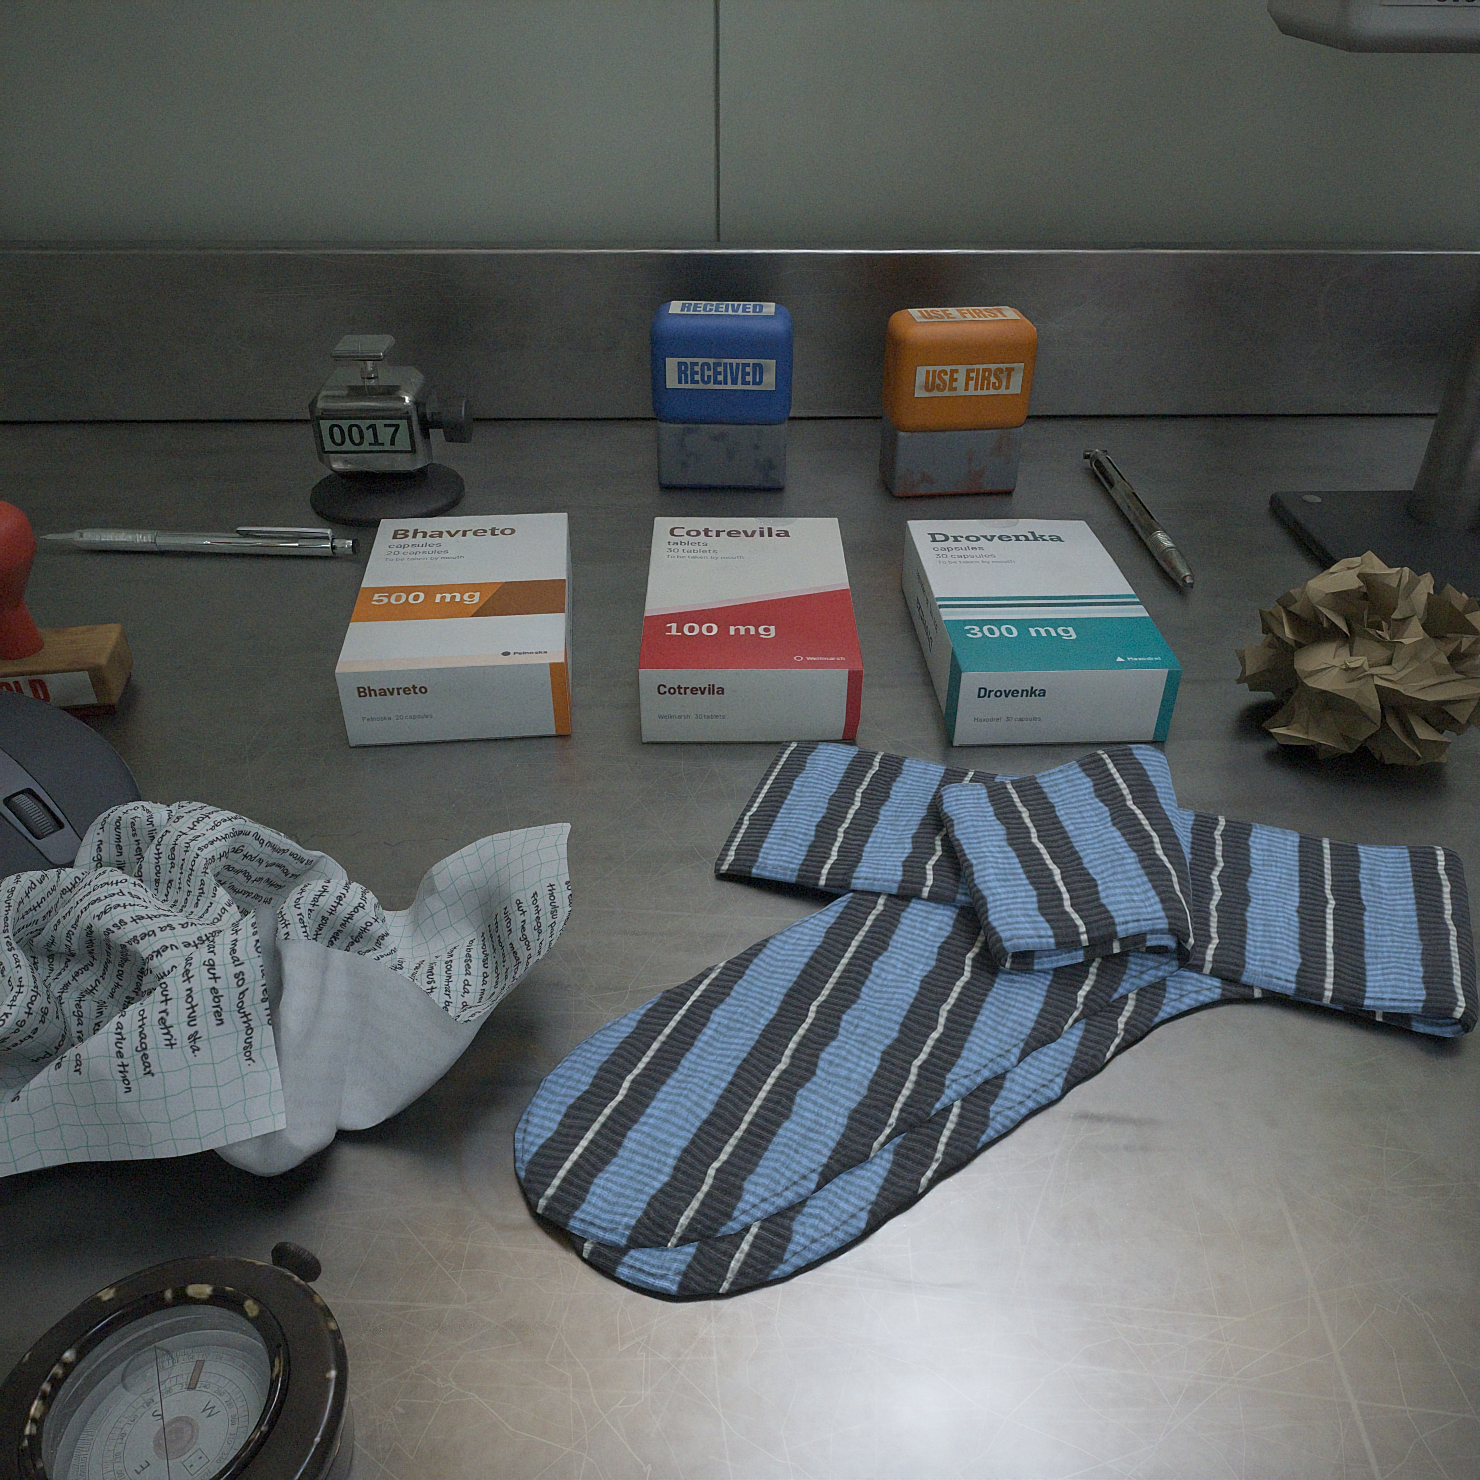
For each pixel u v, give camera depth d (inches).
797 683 16.64
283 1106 10.78
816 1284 10.59
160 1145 10.44
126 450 25.48
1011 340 22.43
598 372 26.55
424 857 15.11
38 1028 10.63
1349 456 26.01
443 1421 9.62
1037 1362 10.06
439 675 16.51
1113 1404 9.79
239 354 25.98
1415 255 25.99
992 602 18.09
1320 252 25.91
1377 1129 11.98
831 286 25.78
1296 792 16.39
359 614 17.57
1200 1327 10.32
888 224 25.97
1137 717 17.05
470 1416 9.65
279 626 19.65
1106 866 13.73
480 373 26.44
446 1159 11.57
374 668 16.39
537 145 24.82
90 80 23.82
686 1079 12.04
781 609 17.85
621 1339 10.18
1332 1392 9.89
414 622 17.42
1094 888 13.51
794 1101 11.85
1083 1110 12.12
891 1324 10.31
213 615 19.92
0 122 24.15
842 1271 10.69
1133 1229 11.06
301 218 25.37
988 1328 10.29
